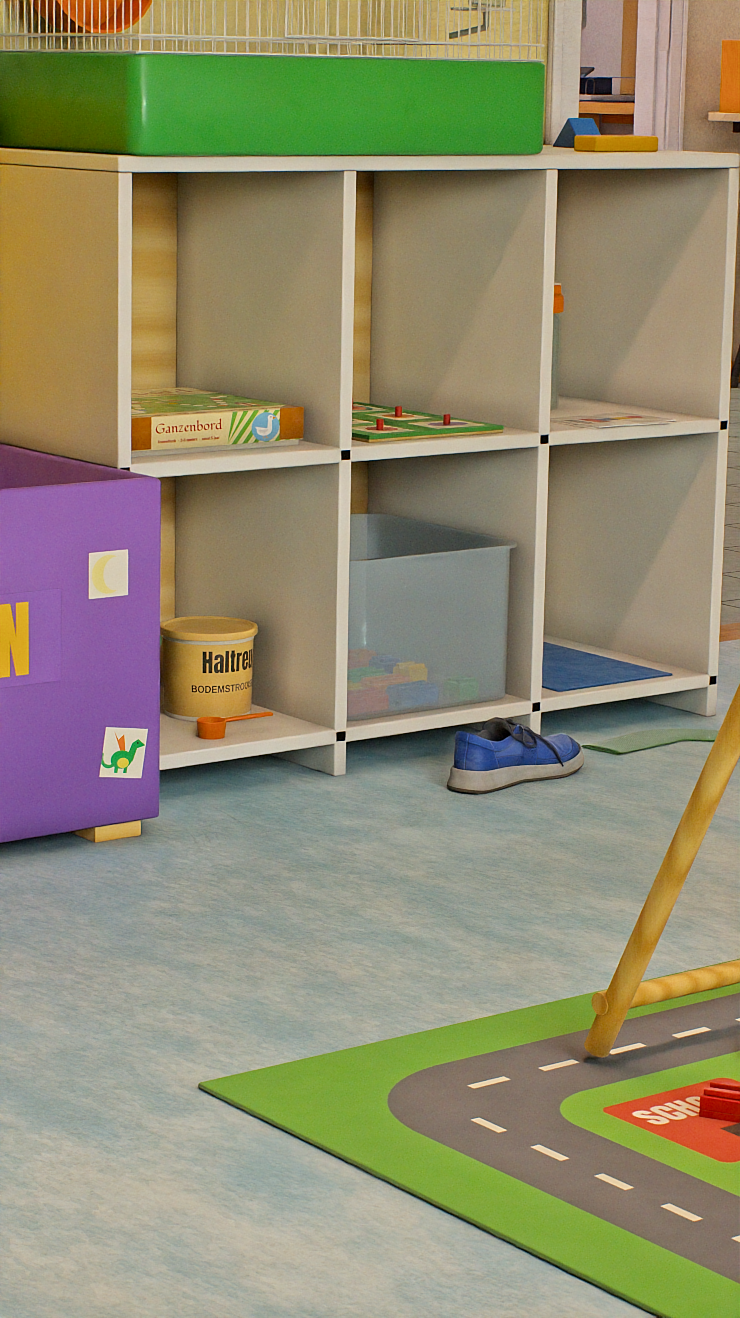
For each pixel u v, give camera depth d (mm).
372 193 3886
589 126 3935
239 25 3747
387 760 3653
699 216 3845
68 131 3336
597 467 4055
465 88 3496
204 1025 2632
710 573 3899
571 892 3081
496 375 3724
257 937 2901
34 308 3408
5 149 3424
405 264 3847
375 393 3927
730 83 7886
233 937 2899
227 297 3637
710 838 3309
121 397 3288
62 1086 2468
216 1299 2048
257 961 2823
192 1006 2684
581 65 9658
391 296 3878
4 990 2721
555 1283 2086
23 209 3404
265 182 3548
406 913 2993
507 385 3709
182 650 3568
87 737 3199
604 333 4015
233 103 3301
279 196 3528
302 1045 2583
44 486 3117
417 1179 2260
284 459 3439
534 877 3135
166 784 3511
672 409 3924
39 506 3113
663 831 3336
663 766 3649
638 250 3944
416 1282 2083
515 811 3413
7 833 3157
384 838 3283
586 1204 2216
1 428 3496
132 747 3237
